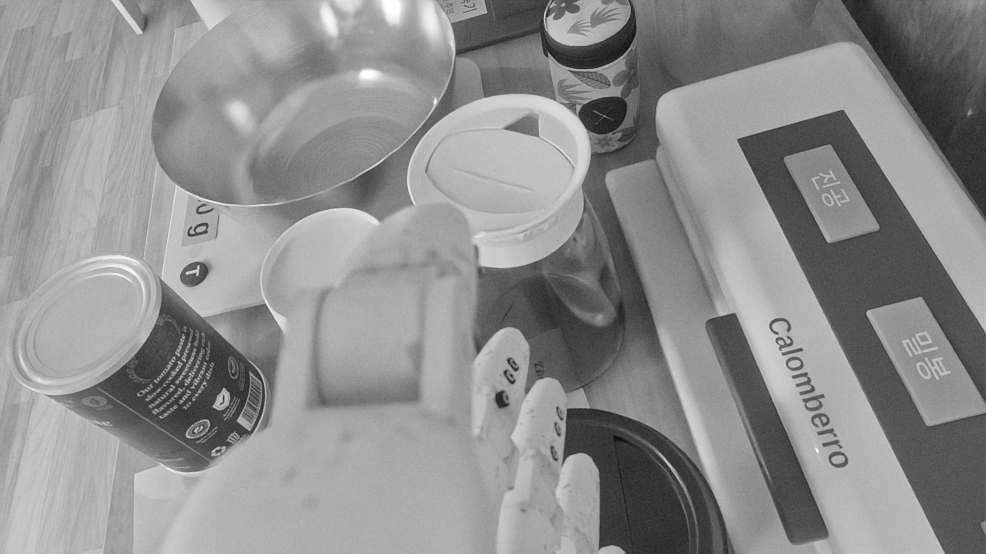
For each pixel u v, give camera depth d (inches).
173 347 13.56
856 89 14.18
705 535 8.37
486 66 21.12
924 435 10.65
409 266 2.82
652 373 15.21
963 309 11.49
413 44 18.62
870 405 11.04
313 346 2.37
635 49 16.46
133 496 16.28
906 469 10.46
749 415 12.03
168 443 14.70
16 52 86.30
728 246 13.09
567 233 11.97
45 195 71.68
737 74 15.07
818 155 13.43
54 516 52.88
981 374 10.92
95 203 69.52
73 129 76.23
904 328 11.43
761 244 12.86
